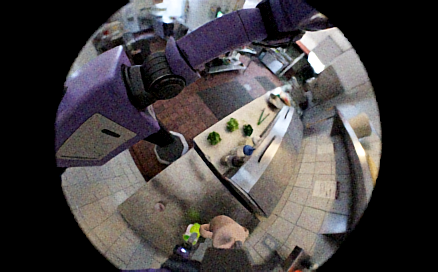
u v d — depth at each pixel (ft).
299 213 0.947
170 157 3.210
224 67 5.730
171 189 1.250
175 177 1.332
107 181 1.039
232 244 0.230
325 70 1.722
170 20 3.374
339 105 1.527
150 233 0.800
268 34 0.219
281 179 1.348
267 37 0.240
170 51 0.294
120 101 0.265
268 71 11.667
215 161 1.598
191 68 0.411
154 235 0.814
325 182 0.921
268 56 9.939
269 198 1.158
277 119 2.210
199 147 1.581
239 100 6.363
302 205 1.038
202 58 0.348
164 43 5.729
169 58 0.330
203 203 1.360
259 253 0.699
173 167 1.364
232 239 0.269
